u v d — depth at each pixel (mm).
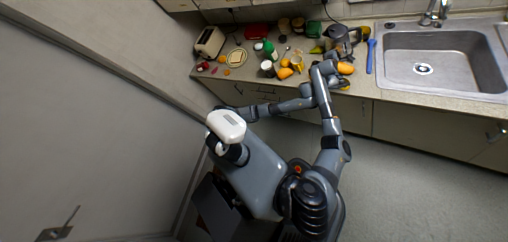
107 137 1485
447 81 1246
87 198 1427
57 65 1257
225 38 1899
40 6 1082
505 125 1042
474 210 1473
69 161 1332
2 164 1137
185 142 2100
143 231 1775
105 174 1497
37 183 1237
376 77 1208
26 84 1171
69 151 1327
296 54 1502
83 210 1418
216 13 1941
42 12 1075
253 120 1120
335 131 873
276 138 2084
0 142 1125
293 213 634
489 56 1129
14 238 1204
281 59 1531
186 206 2066
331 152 791
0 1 984
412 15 1355
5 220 1171
